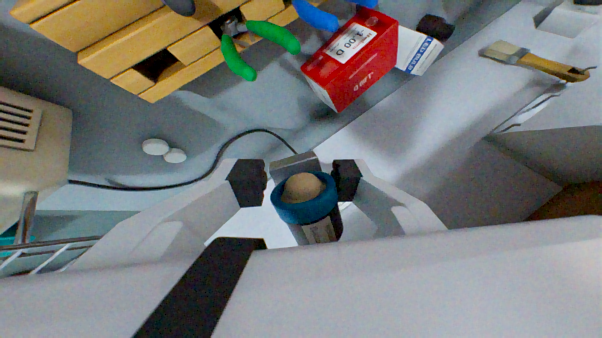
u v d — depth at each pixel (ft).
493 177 0.976
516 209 0.895
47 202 0.717
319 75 0.834
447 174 1.037
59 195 0.723
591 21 1.097
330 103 0.983
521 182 0.937
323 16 0.390
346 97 0.970
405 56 1.006
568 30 1.191
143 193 0.961
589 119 0.983
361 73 0.882
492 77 1.224
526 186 0.924
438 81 1.312
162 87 0.511
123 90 0.587
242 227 1.201
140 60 0.442
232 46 0.422
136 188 0.902
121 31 0.414
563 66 1.046
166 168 0.923
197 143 0.915
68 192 0.734
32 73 0.458
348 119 1.296
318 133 1.308
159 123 0.732
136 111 0.653
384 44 0.819
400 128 1.228
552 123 1.018
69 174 0.685
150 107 0.669
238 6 0.472
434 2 1.129
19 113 0.398
